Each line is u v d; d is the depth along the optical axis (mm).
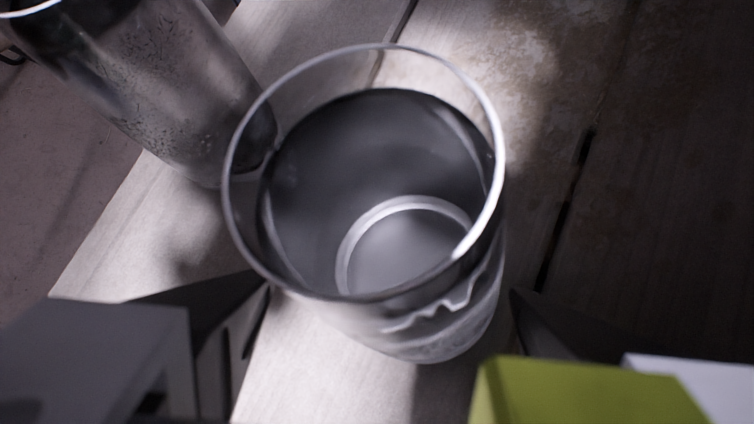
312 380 222
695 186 218
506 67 267
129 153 1496
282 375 226
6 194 1542
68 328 67
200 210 274
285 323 236
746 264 201
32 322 68
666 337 196
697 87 235
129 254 273
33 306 71
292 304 239
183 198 280
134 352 63
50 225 1450
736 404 64
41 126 1634
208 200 276
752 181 213
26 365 60
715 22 248
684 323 197
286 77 113
